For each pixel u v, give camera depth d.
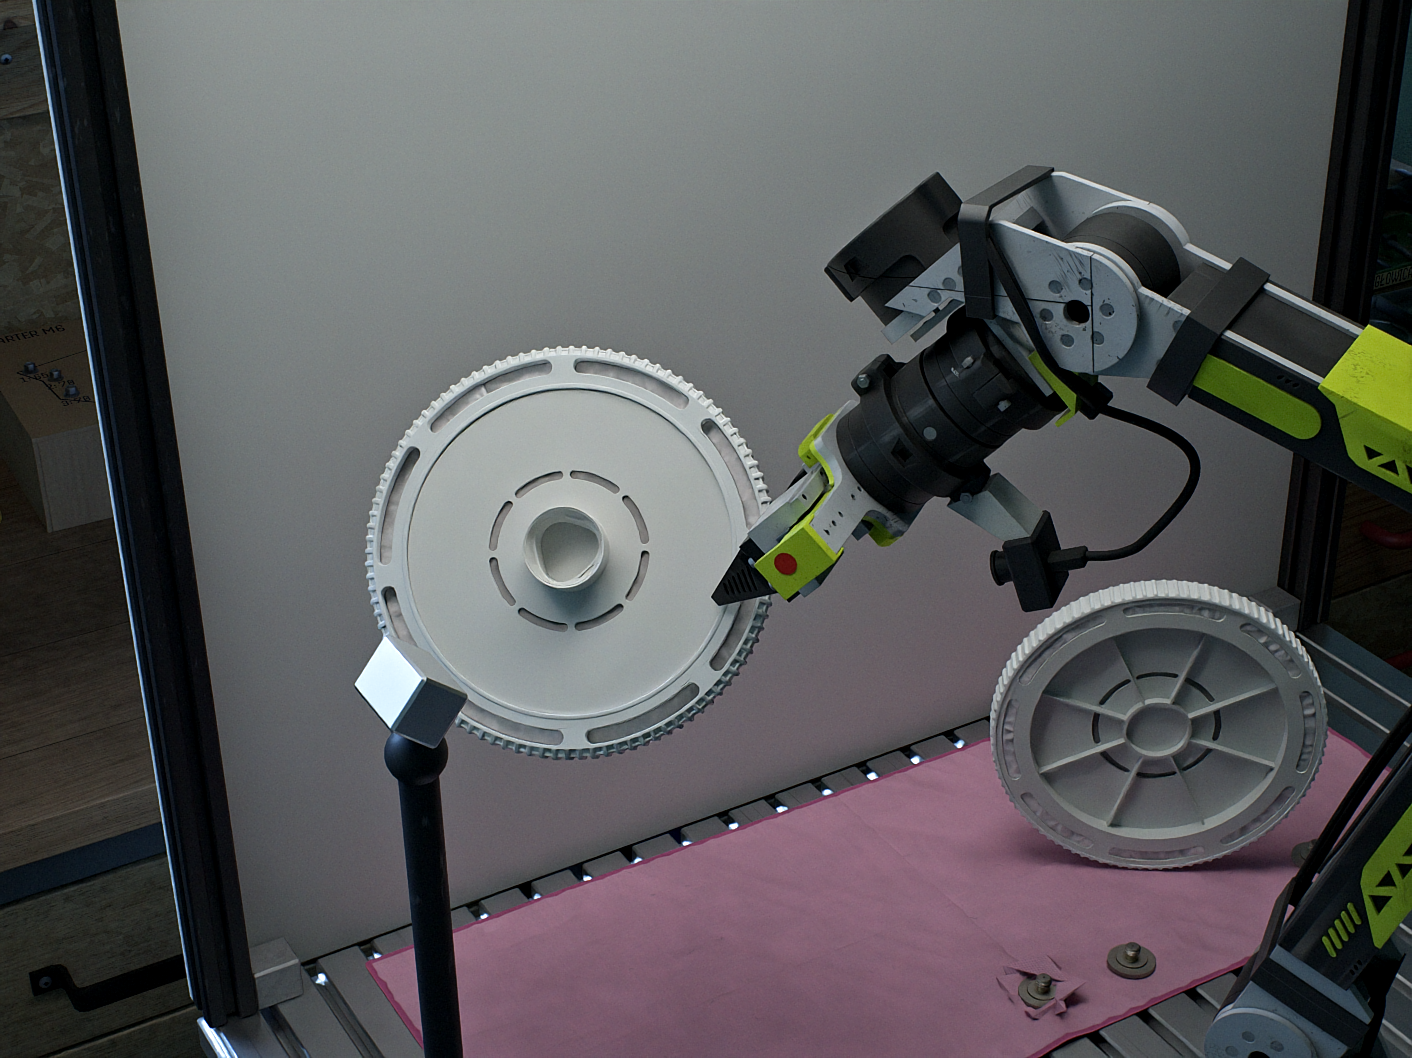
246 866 1.357
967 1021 1.353
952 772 1.573
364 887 1.409
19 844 1.499
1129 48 1.440
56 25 1.064
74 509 1.836
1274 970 1.080
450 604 1.140
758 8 1.289
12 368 1.907
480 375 1.150
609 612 1.136
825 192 1.367
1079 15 1.409
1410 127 4.735
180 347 1.196
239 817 1.340
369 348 1.253
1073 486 1.580
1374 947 1.044
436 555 1.143
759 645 1.493
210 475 1.236
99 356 1.163
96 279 1.125
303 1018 1.365
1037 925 1.429
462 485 1.145
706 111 1.300
